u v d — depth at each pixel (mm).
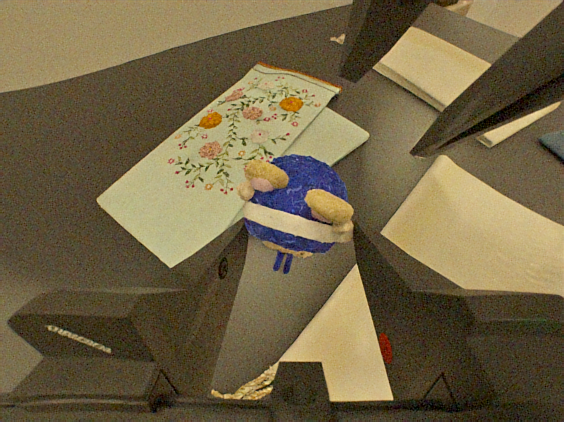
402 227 238
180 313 69
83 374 55
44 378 54
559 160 308
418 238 239
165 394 59
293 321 212
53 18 365
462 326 50
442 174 274
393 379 85
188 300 73
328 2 555
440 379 58
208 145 302
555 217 262
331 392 176
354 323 201
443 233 245
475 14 757
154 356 57
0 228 260
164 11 420
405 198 276
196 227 249
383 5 73
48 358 58
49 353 58
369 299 106
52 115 364
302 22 523
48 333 53
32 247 248
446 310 56
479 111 54
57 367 56
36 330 52
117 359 58
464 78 394
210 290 87
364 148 316
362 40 79
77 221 264
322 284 229
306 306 219
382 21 77
